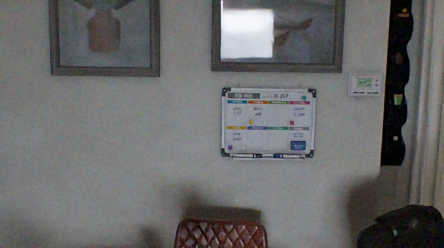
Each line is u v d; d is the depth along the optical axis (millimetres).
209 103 3059
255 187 3136
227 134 3078
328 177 3125
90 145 3100
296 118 3061
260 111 3056
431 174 5399
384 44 3003
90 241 3192
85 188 3141
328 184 3131
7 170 3126
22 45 3012
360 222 3167
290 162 3111
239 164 3114
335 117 3068
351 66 3023
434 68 5232
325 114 3066
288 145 3086
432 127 5323
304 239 3185
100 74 3012
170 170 3122
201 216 3164
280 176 3125
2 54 3020
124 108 3066
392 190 5617
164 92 3050
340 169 3117
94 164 3118
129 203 3154
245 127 3071
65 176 3130
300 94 3040
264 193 3141
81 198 3151
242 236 2889
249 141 3084
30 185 3139
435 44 5195
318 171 3119
